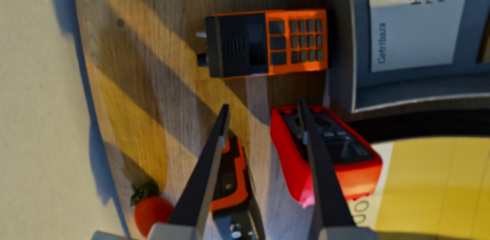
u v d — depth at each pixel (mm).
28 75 220
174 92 295
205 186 110
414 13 225
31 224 186
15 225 168
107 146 324
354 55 200
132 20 282
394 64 242
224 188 212
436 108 251
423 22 226
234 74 238
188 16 273
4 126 181
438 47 229
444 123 222
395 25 232
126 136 317
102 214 321
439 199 266
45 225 204
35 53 233
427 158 256
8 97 190
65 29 292
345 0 198
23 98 209
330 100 271
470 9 220
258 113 287
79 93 313
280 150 226
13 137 189
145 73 294
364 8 237
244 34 229
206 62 251
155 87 297
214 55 240
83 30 293
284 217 316
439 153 252
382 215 283
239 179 214
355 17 242
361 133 239
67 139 273
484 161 247
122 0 279
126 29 286
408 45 234
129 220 352
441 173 258
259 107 285
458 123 219
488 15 219
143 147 317
